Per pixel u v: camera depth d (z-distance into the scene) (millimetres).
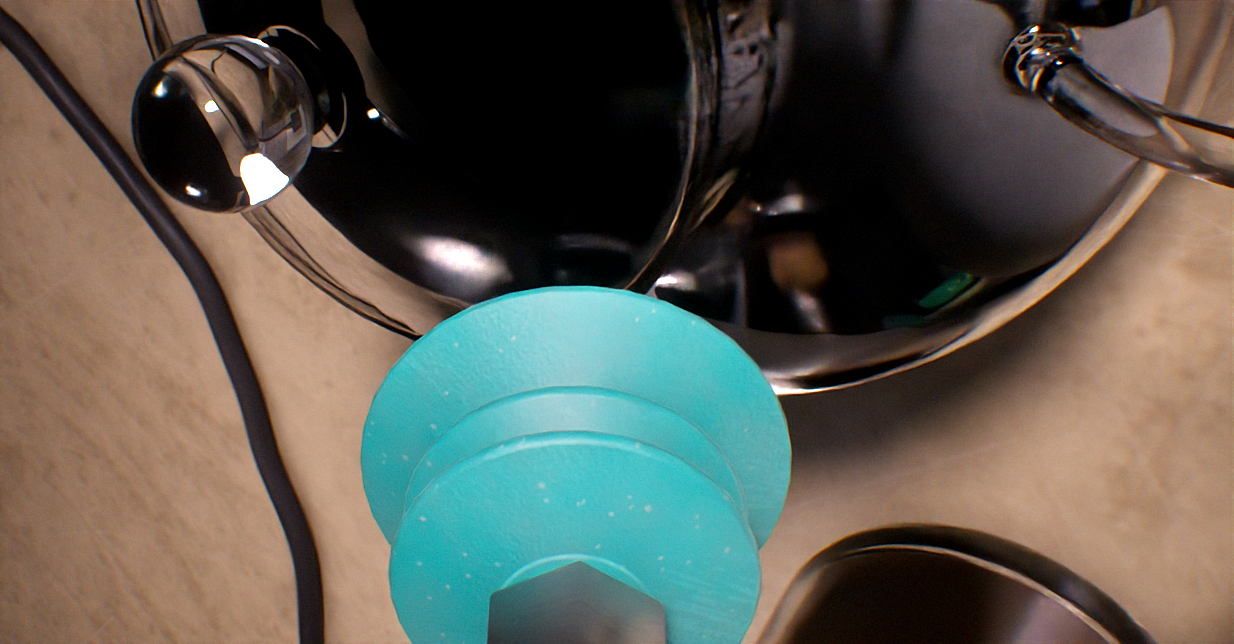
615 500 124
